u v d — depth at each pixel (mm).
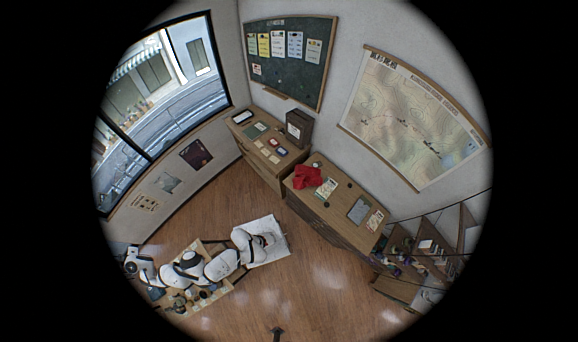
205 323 628
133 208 770
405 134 488
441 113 278
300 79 762
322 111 847
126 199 658
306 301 1034
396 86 386
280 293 1094
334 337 647
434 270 329
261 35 627
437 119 307
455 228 361
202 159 1469
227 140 1637
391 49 289
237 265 460
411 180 585
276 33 570
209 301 525
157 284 214
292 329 767
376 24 247
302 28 457
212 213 1595
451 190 358
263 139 1179
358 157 863
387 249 717
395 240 749
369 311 841
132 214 766
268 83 1022
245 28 658
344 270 1265
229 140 1666
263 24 554
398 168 631
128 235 725
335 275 1234
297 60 658
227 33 669
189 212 1546
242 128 1252
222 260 424
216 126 1352
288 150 1124
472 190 233
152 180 936
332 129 890
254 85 1221
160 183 1055
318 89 724
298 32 490
